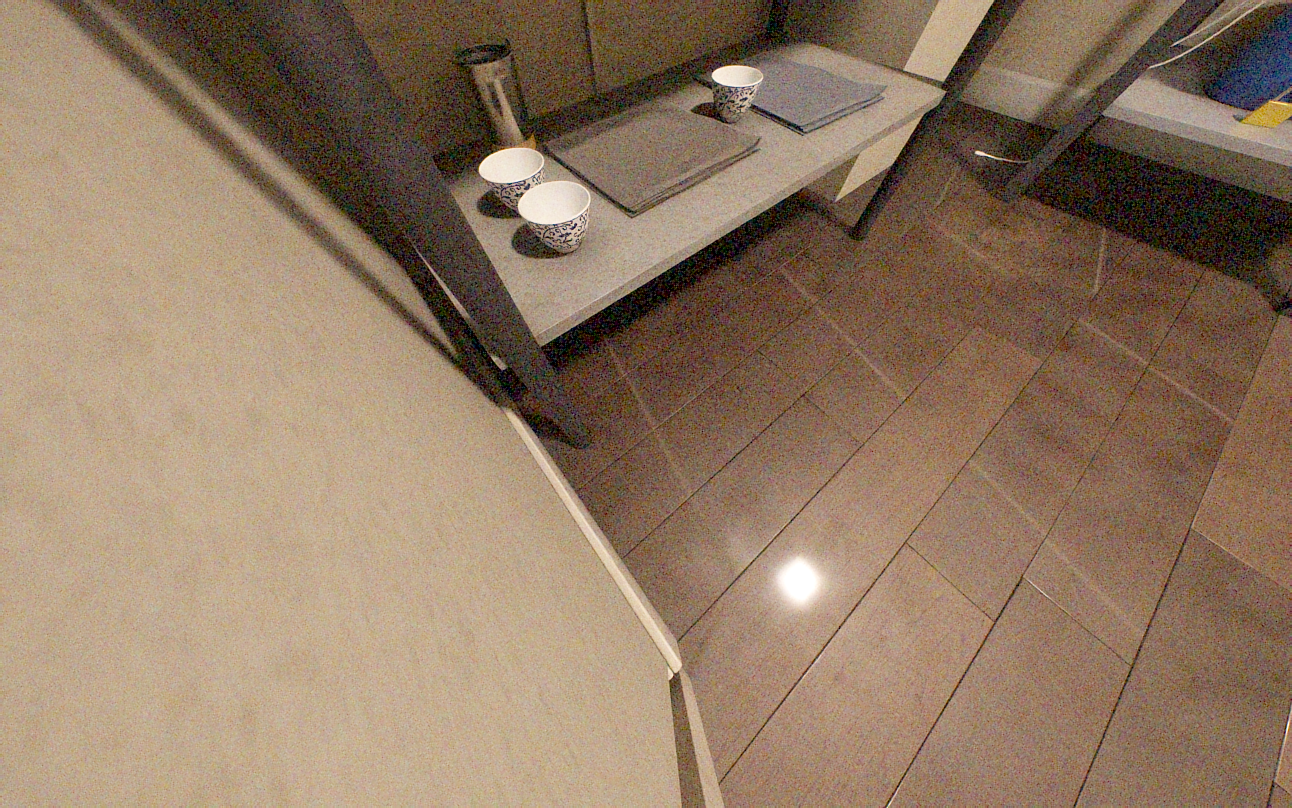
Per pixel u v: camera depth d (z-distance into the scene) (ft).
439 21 1.440
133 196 0.328
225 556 0.196
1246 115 2.113
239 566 0.199
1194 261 2.471
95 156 0.318
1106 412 1.901
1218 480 1.697
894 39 2.108
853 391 2.025
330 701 0.195
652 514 1.706
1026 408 1.930
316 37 0.385
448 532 0.438
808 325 2.291
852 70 2.034
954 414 1.926
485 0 1.484
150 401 0.216
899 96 1.835
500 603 0.436
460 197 1.481
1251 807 1.156
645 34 2.002
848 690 1.343
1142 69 2.087
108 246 0.265
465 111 1.709
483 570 0.454
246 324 0.352
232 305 0.352
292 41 0.378
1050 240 2.638
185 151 0.488
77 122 0.327
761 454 1.845
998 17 1.581
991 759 1.234
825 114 1.705
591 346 2.263
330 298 0.613
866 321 2.291
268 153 0.911
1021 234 2.686
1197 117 2.121
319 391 0.390
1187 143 2.968
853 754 1.253
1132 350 2.102
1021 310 2.294
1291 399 1.903
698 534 1.651
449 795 0.220
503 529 0.620
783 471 1.794
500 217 1.395
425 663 0.271
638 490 1.769
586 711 0.450
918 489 1.724
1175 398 1.930
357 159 0.490
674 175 1.475
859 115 1.740
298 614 0.211
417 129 1.638
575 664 0.514
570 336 2.313
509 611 0.443
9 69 0.294
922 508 1.678
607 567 1.306
